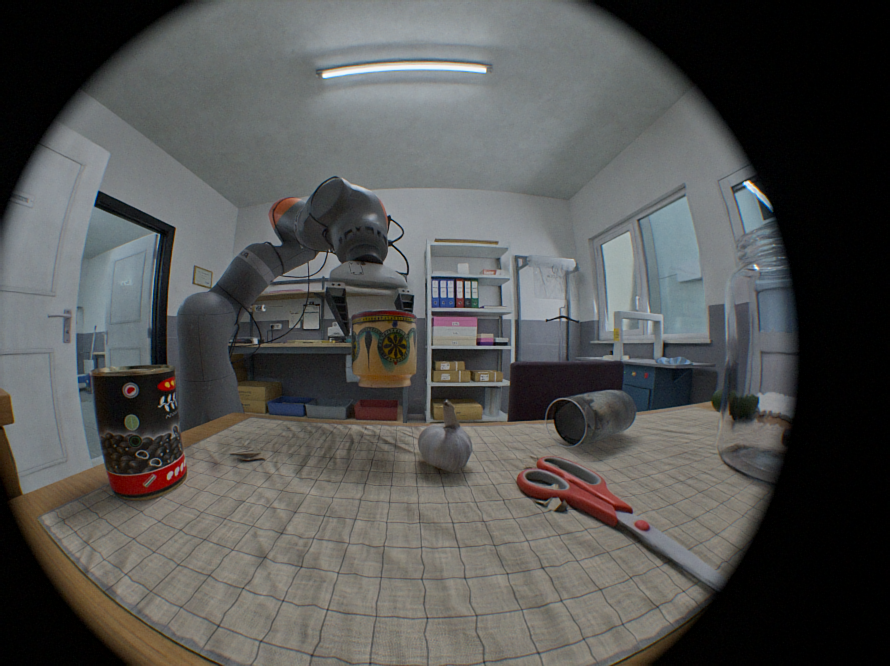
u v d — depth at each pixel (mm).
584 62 755
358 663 56
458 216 2572
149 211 1510
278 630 67
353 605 85
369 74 1144
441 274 2276
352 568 109
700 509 91
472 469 223
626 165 1430
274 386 2403
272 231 2745
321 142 1814
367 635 69
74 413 704
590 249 2223
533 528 131
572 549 105
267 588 88
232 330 625
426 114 1512
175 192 1742
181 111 1120
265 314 2786
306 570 104
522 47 802
